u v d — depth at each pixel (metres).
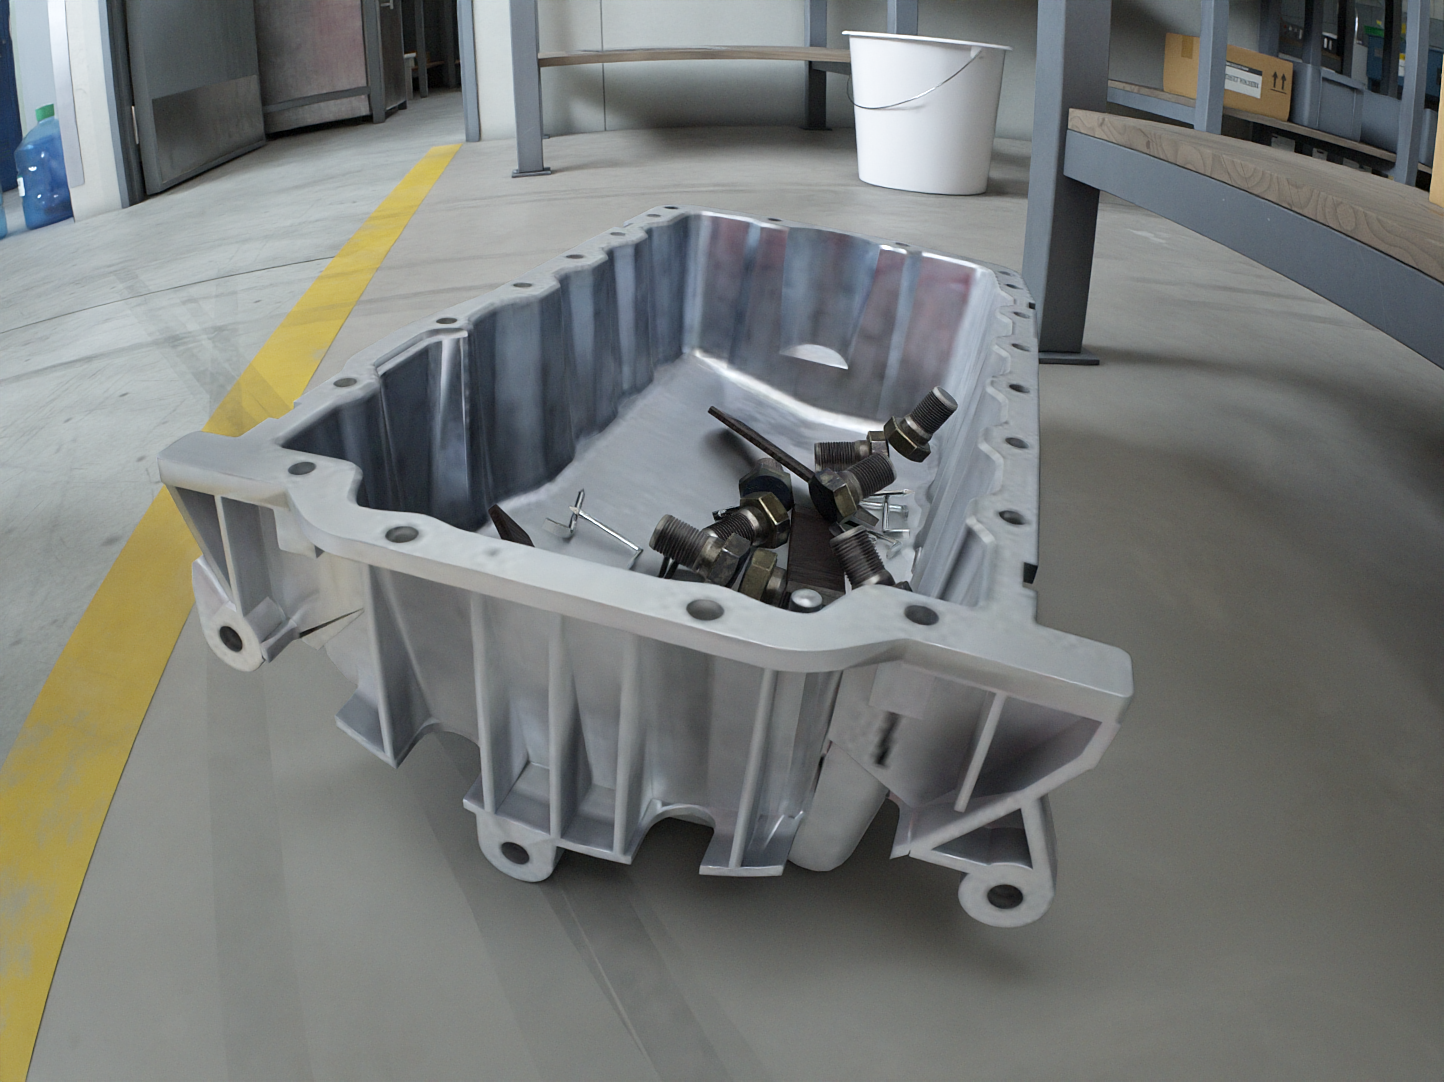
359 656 0.331
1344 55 2.117
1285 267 0.436
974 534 0.280
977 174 1.384
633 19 1.971
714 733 0.289
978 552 0.279
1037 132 0.668
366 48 2.852
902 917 0.321
